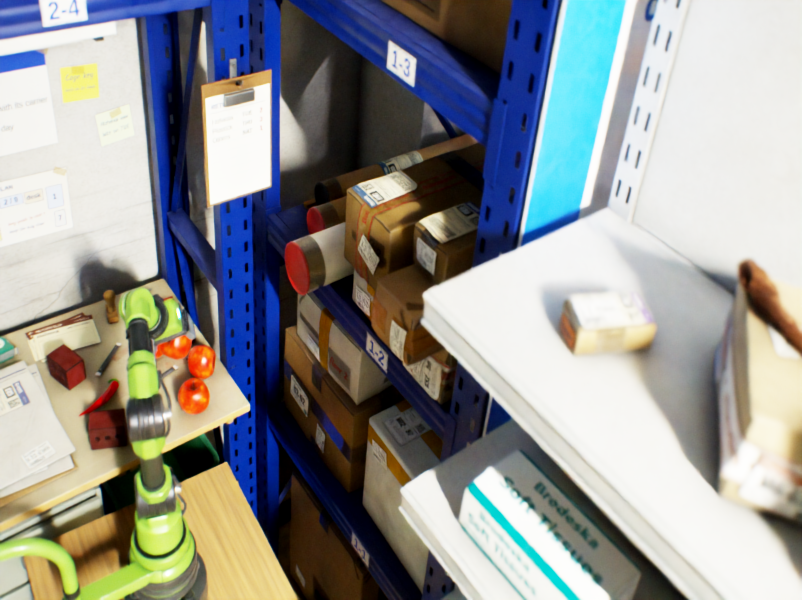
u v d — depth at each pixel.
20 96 1.811
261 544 1.816
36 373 1.854
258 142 1.680
